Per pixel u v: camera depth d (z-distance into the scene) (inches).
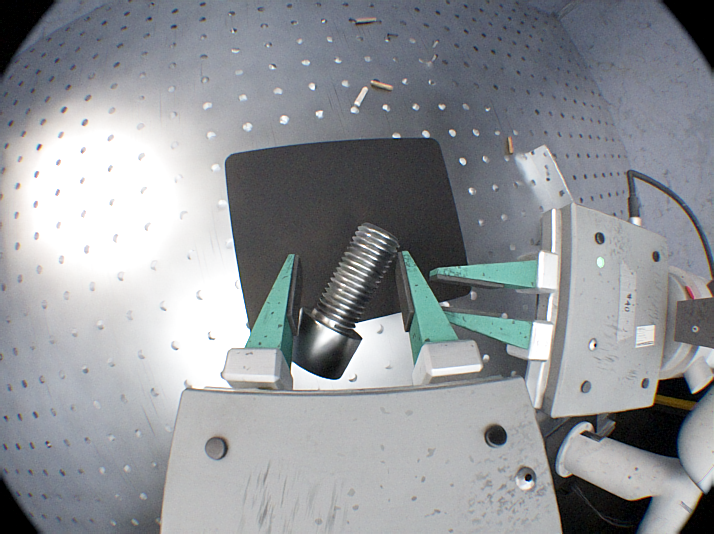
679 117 15.66
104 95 11.58
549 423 18.32
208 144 13.38
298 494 2.28
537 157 18.25
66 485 9.51
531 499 2.11
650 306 4.48
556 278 4.68
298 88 14.71
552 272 4.69
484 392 2.98
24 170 9.90
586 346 4.42
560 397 4.35
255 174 13.81
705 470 3.08
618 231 4.61
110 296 11.74
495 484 2.28
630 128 22.28
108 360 11.53
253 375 3.29
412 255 15.69
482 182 17.41
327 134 15.01
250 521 2.05
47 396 10.00
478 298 16.84
